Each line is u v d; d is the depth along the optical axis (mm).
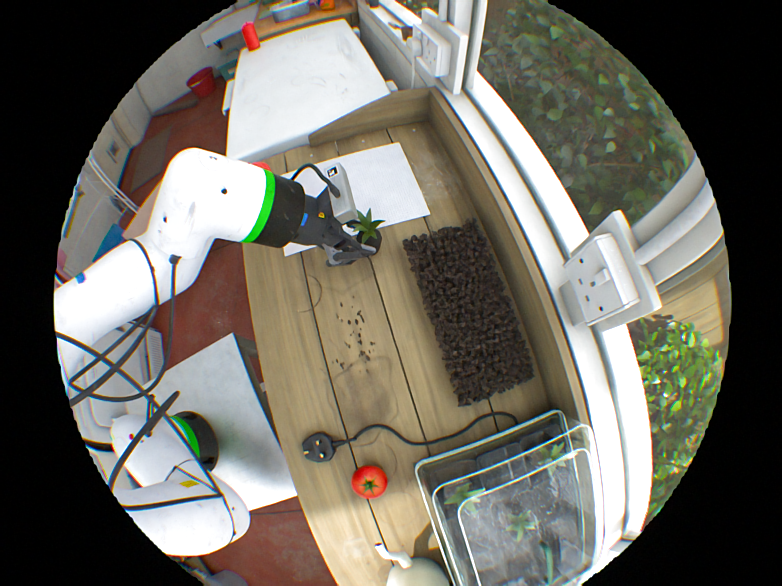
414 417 517
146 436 370
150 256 313
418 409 521
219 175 303
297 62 825
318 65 808
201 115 1953
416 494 479
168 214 290
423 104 639
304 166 401
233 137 725
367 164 658
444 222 614
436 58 490
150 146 1912
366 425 515
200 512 274
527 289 500
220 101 1986
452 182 641
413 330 558
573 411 425
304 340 558
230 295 1499
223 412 594
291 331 563
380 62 1009
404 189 636
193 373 617
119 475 779
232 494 383
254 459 566
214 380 613
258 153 720
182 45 1394
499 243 557
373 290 579
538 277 473
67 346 171
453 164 647
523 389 523
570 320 468
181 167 269
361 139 682
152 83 1645
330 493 481
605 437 411
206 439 547
